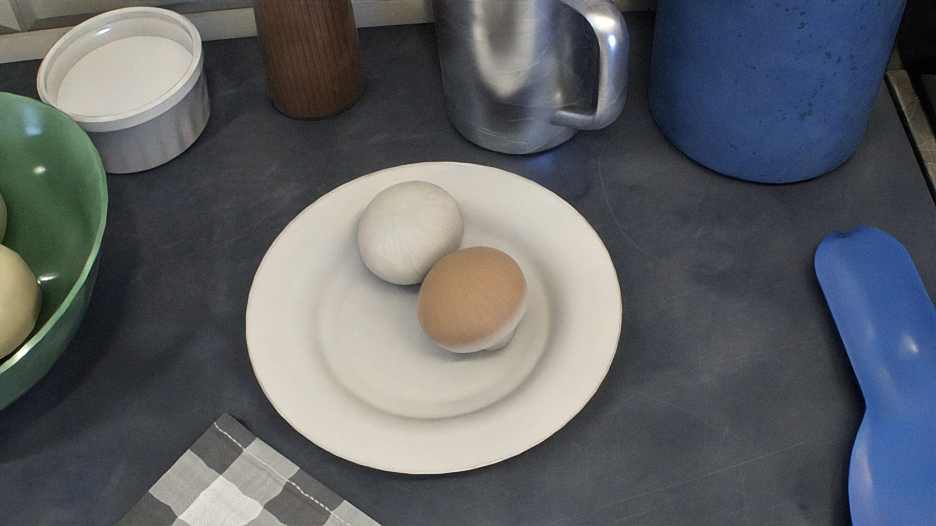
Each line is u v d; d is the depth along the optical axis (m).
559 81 0.526
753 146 0.527
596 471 0.461
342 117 0.587
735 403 0.478
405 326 0.501
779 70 0.486
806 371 0.487
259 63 0.615
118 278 0.528
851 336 0.487
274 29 0.538
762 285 0.515
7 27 0.611
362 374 0.487
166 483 0.455
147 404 0.486
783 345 0.495
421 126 0.581
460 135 0.576
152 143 0.552
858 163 0.559
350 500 0.457
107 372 0.496
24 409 0.486
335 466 0.466
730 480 0.457
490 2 0.480
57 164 0.501
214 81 0.607
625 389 0.484
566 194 0.550
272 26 0.537
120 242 0.541
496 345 0.485
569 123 0.529
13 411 0.485
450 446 0.450
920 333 0.483
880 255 0.513
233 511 0.450
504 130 0.549
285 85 0.566
